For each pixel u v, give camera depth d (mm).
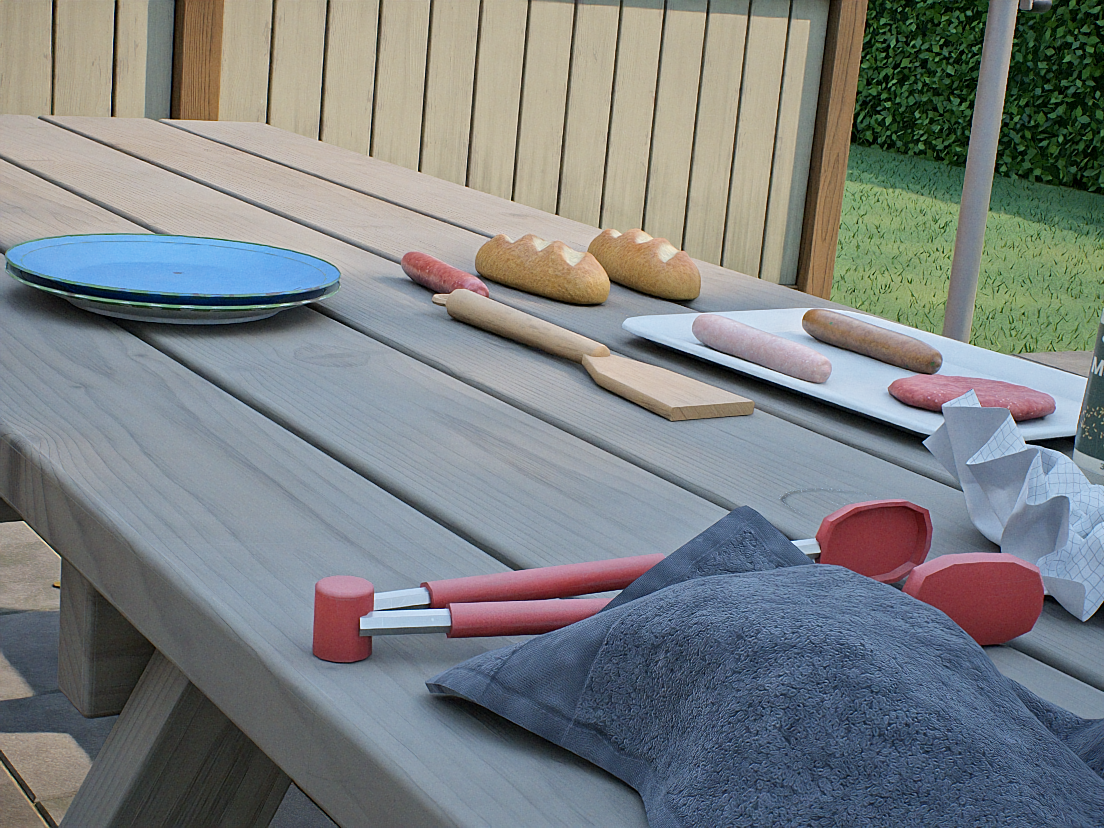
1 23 3847
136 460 937
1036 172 10105
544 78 4517
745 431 1104
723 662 596
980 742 562
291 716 690
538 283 1449
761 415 1146
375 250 1604
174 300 1219
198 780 940
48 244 1343
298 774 687
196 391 1081
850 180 9416
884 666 579
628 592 727
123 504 868
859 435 1118
